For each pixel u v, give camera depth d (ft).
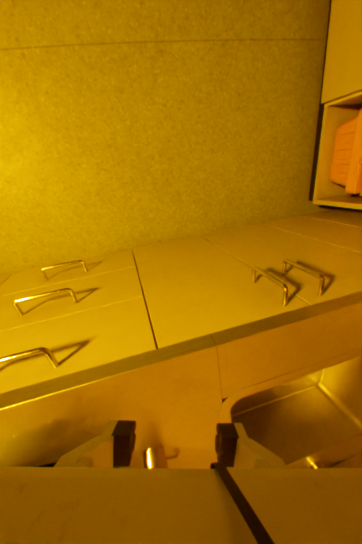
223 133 3.095
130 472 0.274
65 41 2.276
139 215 3.305
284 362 1.334
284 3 2.596
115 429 0.398
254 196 3.649
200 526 0.217
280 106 3.124
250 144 3.258
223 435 0.410
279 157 3.460
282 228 3.148
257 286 1.765
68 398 1.008
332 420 2.426
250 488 0.265
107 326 1.537
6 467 0.265
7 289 2.414
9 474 0.253
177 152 3.054
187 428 1.378
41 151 2.652
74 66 2.385
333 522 0.232
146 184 3.136
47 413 1.015
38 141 2.601
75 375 1.049
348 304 1.265
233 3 2.481
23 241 3.045
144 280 2.144
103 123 2.689
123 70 2.510
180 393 1.205
